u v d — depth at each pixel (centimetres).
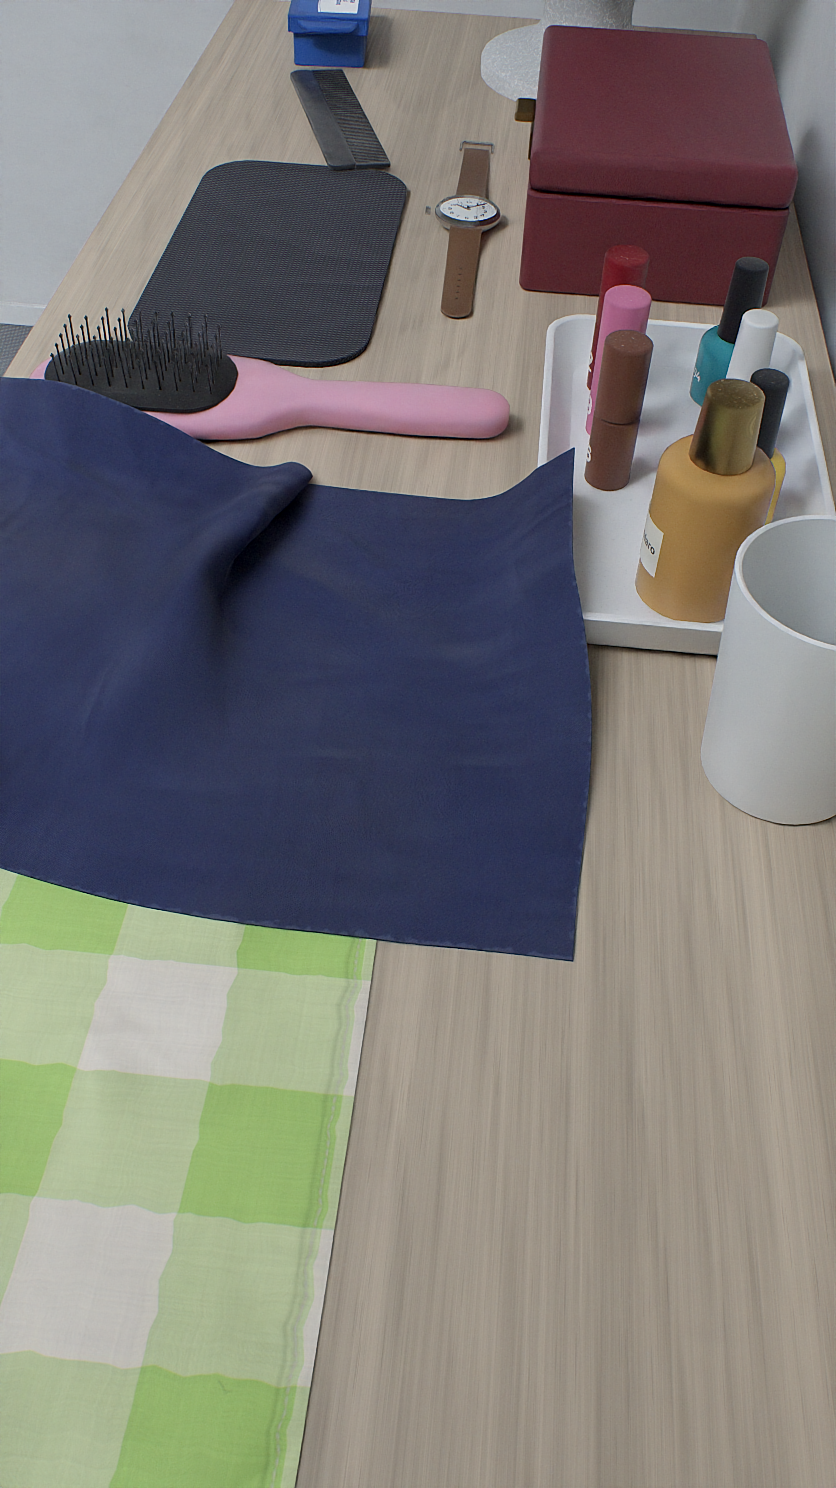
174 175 80.7
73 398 59.5
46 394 60.0
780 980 41.2
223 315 68.3
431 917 42.2
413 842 44.3
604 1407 32.3
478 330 68.8
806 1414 32.3
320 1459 31.3
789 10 95.7
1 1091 37.5
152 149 83.3
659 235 68.7
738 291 59.5
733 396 46.7
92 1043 38.7
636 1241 35.2
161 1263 34.3
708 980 41.1
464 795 45.7
